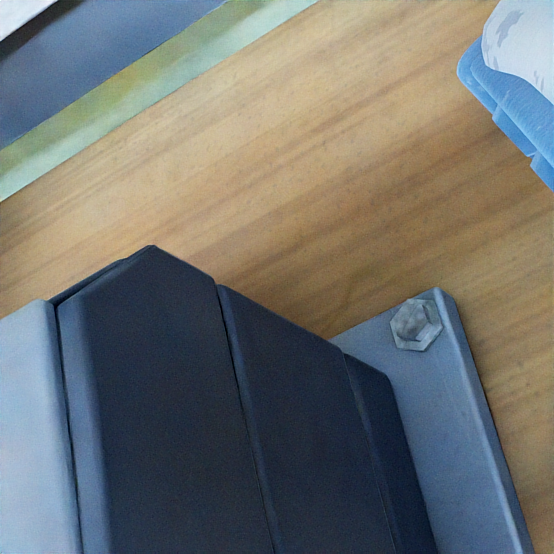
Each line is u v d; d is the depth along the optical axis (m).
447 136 0.395
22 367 0.302
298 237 0.416
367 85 0.421
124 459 0.228
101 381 0.233
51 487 0.356
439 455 0.345
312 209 0.416
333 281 0.401
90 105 0.560
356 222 0.404
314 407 0.307
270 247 0.421
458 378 0.350
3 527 0.376
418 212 0.391
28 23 0.460
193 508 0.240
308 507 0.281
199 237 0.441
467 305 0.370
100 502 0.219
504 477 0.337
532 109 0.051
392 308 0.371
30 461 0.337
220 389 0.271
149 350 0.253
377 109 0.415
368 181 0.407
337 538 0.286
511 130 0.056
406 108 0.408
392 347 0.366
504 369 0.356
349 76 0.426
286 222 0.421
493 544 0.327
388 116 0.411
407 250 0.389
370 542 0.300
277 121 0.439
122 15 0.467
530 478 0.340
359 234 0.402
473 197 0.382
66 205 0.488
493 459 0.337
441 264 0.380
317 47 0.440
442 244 0.382
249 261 0.424
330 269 0.404
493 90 0.057
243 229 0.431
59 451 0.335
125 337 0.248
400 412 0.357
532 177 0.372
